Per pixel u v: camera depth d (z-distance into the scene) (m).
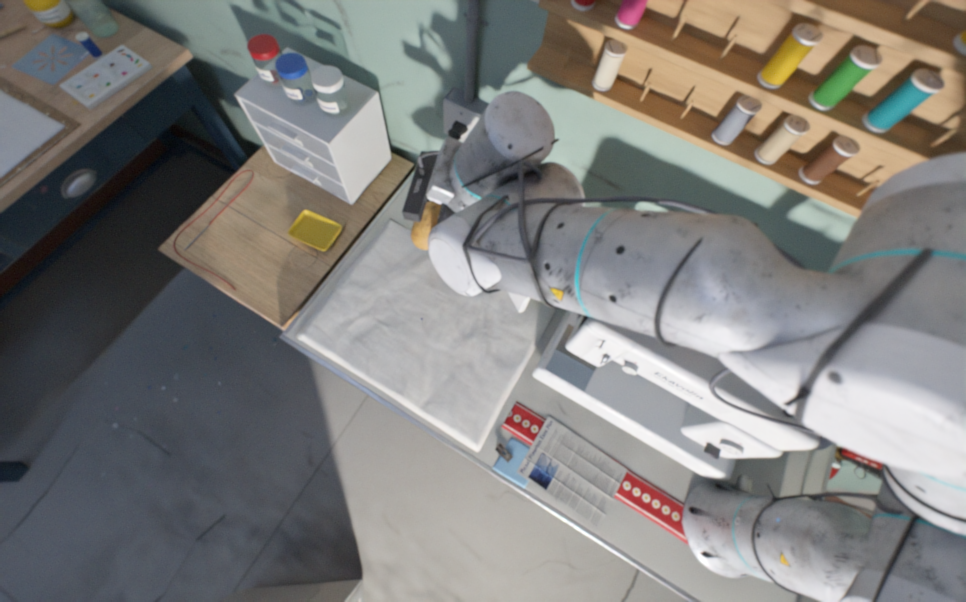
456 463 1.477
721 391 0.578
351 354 0.858
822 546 0.496
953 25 0.393
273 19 0.930
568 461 0.796
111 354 1.579
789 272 0.259
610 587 1.352
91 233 1.767
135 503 1.396
